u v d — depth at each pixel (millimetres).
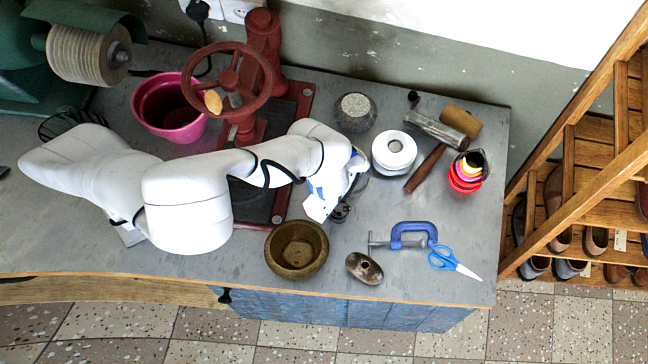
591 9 1207
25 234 1095
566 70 1424
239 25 1276
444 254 1368
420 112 1483
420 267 1337
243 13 1190
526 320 2181
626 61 1283
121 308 1728
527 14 1225
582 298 2297
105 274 1122
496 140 1532
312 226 1200
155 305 1761
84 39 1032
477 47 1342
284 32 1301
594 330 2265
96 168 759
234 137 1042
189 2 1148
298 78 1400
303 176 934
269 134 1292
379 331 1982
